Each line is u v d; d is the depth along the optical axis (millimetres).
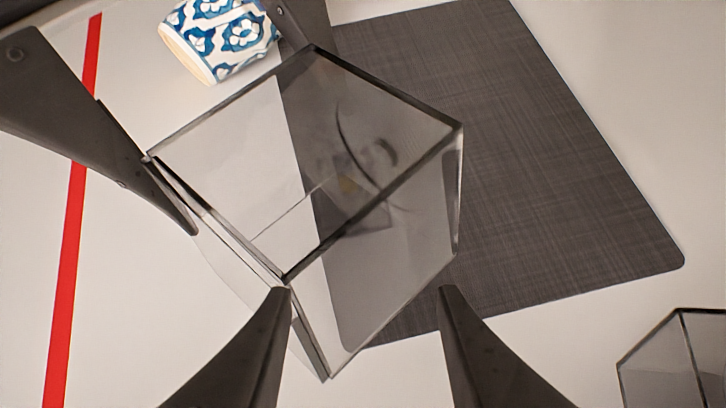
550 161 359
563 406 82
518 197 344
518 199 343
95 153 169
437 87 409
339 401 279
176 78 442
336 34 456
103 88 441
